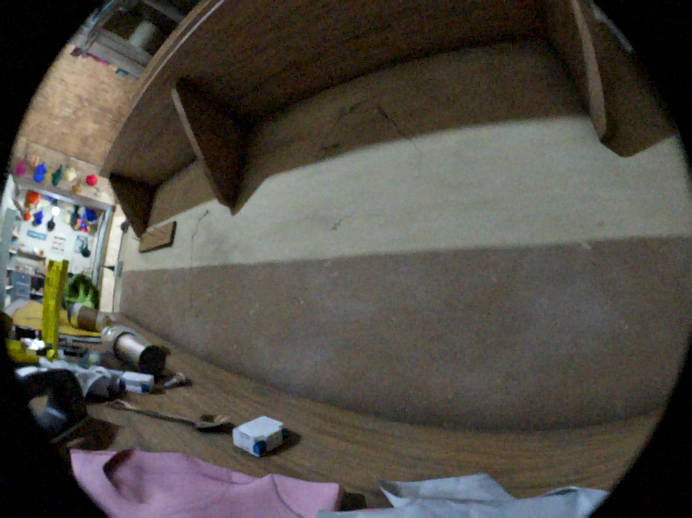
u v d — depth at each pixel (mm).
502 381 231
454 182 301
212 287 511
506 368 233
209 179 474
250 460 166
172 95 381
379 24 299
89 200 3221
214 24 274
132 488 77
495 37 280
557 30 191
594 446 121
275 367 386
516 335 235
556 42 213
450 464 167
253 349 417
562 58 220
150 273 741
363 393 308
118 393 212
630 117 175
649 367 135
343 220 373
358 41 336
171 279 633
